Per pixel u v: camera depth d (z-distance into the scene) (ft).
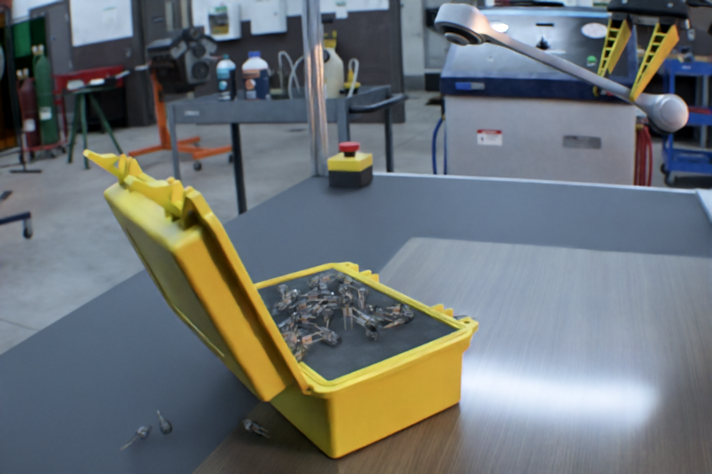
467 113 5.688
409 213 3.400
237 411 1.673
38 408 1.662
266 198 13.912
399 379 1.494
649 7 1.893
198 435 1.564
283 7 23.624
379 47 22.912
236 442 1.523
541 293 2.300
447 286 2.418
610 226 3.029
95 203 14.511
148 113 28.187
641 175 5.822
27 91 21.179
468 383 1.746
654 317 2.032
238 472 1.406
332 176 4.030
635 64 5.141
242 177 8.745
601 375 1.718
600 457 1.365
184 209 1.136
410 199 3.669
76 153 22.390
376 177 4.241
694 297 2.152
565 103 5.316
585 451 1.396
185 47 16.675
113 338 2.111
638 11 1.932
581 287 2.326
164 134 19.086
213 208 13.363
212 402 1.718
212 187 15.247
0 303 8.756
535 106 5.429
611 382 1.676
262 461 1.448
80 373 1.871
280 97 8.127
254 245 3.018
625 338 1.913
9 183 17.992
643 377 1.679
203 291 1.153
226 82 6.936
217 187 15.213
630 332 1.948
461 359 1.608
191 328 1.577
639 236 2.862
